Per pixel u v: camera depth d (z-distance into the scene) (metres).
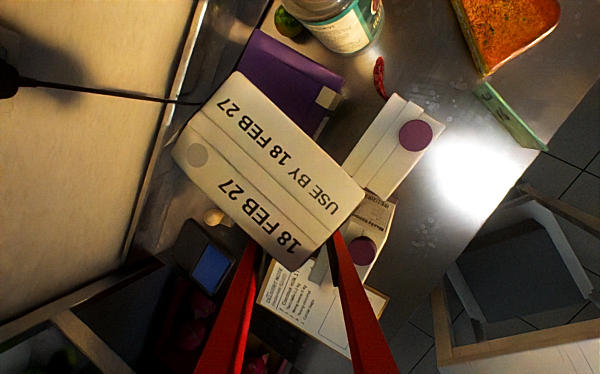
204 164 0.113
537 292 0.891
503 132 0.417
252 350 0.923
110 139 0.485
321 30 0.359
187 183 0.645
